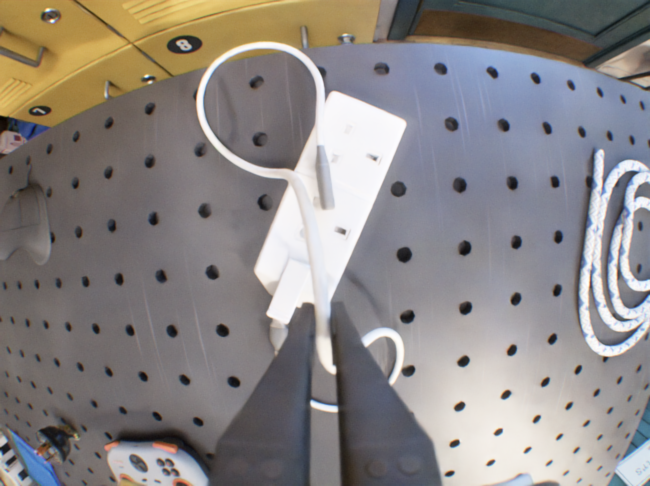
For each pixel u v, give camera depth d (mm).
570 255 232
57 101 382
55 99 372
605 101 213
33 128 600
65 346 261
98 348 258
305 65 225
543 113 220
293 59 225
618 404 248
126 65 369
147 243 244
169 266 245
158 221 254
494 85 220
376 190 203
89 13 215
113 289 250
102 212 243
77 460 285
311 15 350
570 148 222
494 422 251
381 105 227
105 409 267
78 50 275
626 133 215
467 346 244
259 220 239
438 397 249
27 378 273
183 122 232
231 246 241
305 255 208
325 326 106
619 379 248
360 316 244
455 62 220
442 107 225
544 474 260
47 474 293
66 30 221
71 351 261
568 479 262
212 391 256
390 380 243
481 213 232
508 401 248
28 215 223
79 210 243
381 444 54
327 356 114
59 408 274
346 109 197
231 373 253
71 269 250
